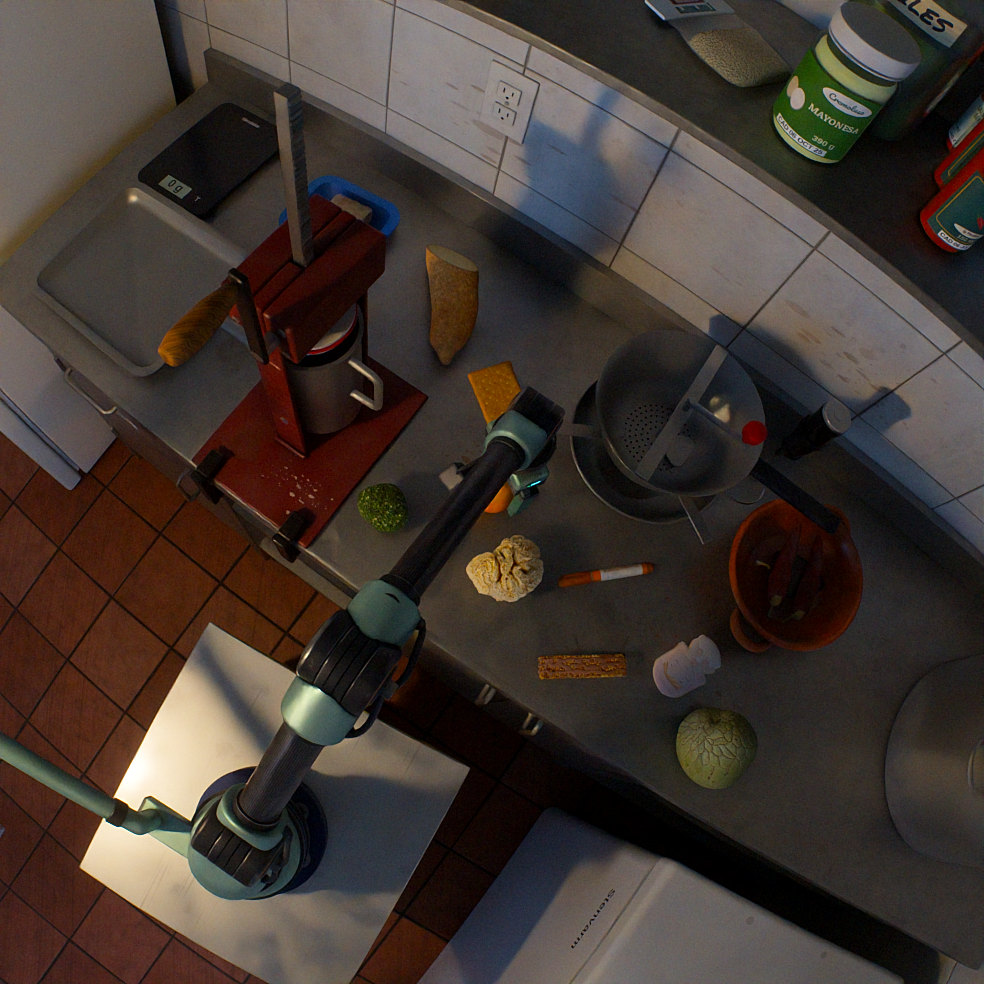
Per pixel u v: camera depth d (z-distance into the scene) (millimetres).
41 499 1716
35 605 1639
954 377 803
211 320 512
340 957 869
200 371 979
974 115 475
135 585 1706
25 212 999
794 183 467
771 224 802
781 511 1016
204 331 510
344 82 994
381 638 548
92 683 1618
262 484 942
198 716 935
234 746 932
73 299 975
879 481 1030
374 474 980
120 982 1399
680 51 492
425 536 601
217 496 991
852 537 1075
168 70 1075
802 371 978
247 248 1045
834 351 908
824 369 947
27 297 964
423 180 1078
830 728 983
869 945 1193
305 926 875
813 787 953
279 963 850
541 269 1107
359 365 785
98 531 1725
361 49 912
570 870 1244
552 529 999
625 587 993
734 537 978
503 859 1670
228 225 1052
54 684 1594
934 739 880
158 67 1046
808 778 956
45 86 856
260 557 1784
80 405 1523
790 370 992
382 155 1077
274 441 961
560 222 1020
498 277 1098
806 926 1427
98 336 942
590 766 1375
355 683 528
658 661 961
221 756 925
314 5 870
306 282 641
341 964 866
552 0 488
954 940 911
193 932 841
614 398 958
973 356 756
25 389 1294
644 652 971
